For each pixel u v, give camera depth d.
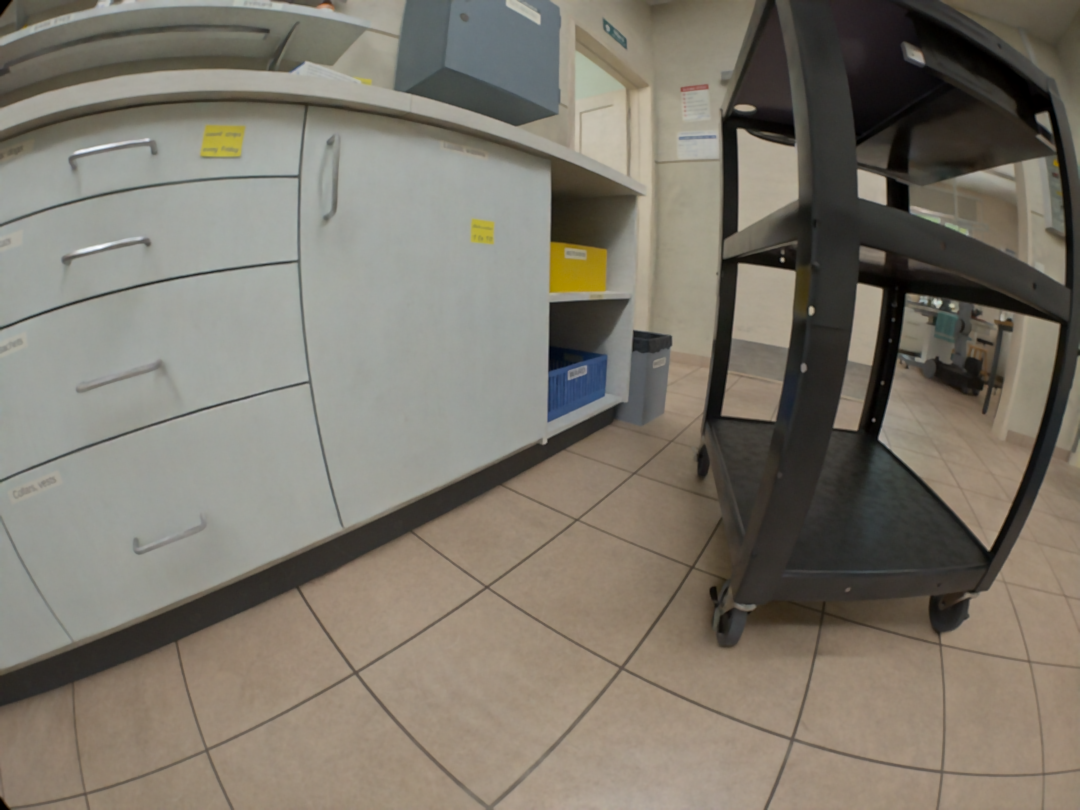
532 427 1.025
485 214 0.740
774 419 1.575
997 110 0.164
